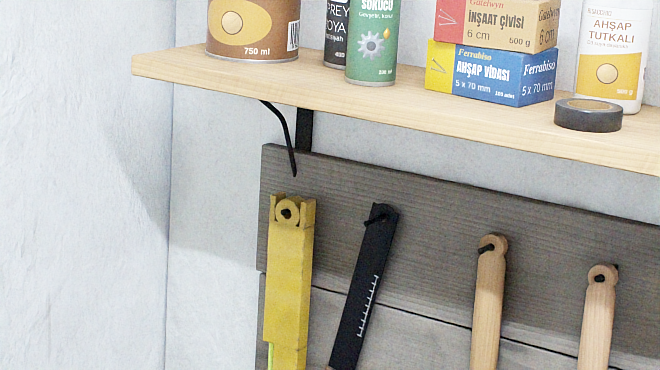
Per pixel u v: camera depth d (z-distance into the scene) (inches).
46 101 59.78
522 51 51.51
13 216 59.41
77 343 64.77
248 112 64.91
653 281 54.66
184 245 68.64
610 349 56.24
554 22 52.91
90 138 62.74
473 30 52.25
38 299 61.82
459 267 59.35
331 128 62.54
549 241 56.79
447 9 52.56
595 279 53.72
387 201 60.69
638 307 55.22
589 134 48.07
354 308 62.10
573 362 57.26
